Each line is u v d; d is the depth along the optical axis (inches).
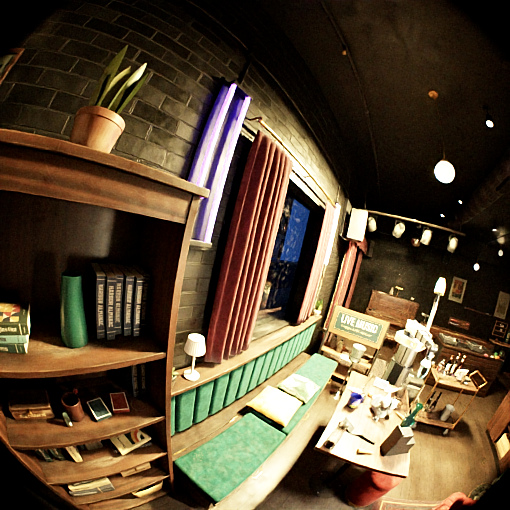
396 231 104.65
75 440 9.93
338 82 53.89
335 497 28.88
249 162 38.58
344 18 23.01
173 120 25.57
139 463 17.83
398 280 195.06
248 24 26.10
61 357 11.67
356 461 26.26
